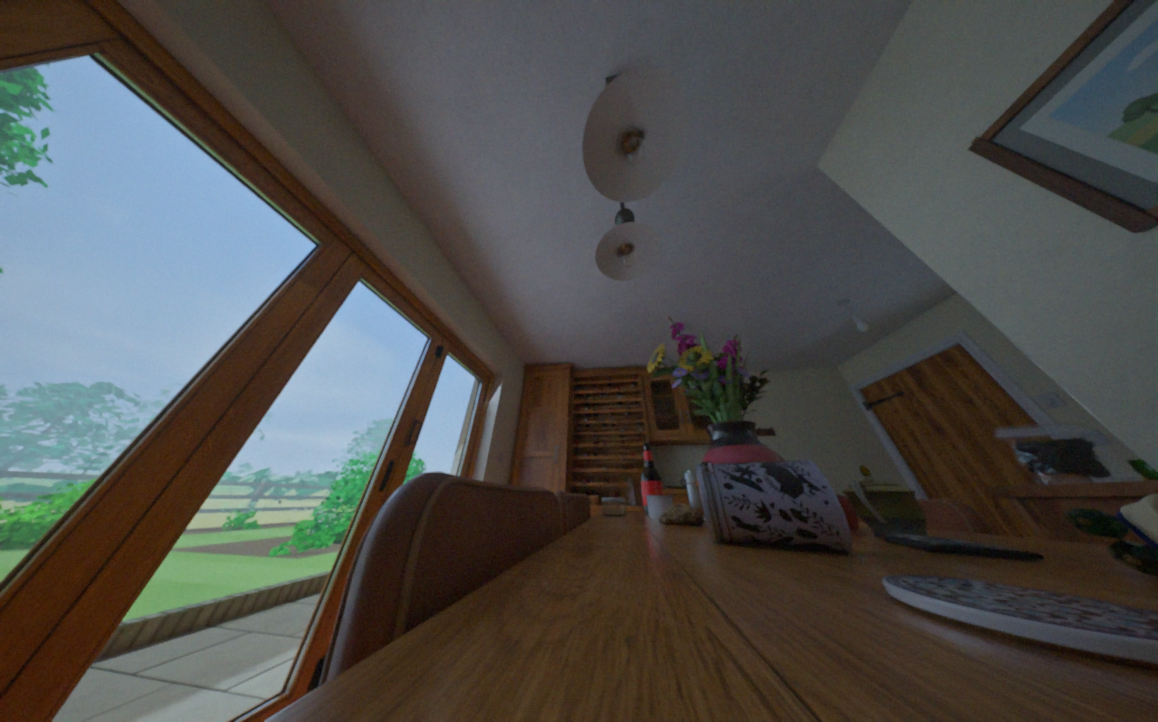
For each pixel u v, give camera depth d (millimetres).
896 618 126
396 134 1196
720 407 623
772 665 88
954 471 2105
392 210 1351
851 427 2774
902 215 925
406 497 153
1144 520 217
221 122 822
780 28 910
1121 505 658
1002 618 109
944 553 299
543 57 979
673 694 73
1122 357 544
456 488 194
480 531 221
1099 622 105
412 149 1247
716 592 157
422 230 1565
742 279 1937
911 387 2369
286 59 927
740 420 576
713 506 340
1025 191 654
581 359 3092
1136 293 525
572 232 1620
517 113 1123
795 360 3021
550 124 1154
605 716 66
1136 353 529
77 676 563
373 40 950
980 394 1926
